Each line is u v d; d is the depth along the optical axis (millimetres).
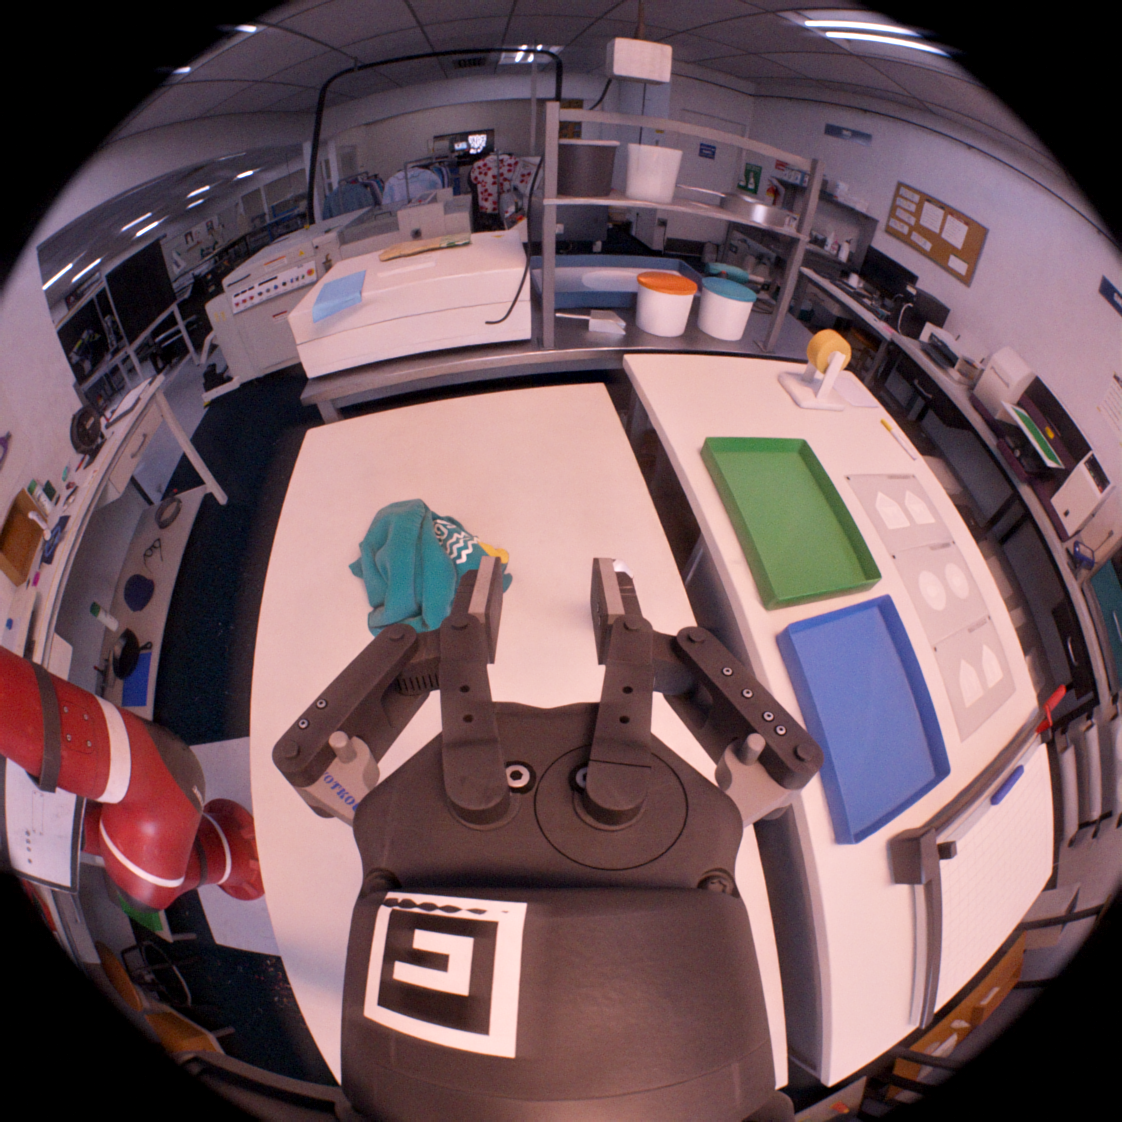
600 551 702
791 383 853
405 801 74
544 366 947
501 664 595
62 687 124
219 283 2750
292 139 1995
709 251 3763
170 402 2501
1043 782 318
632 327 977
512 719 96
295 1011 573
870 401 905
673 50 1297
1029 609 1368
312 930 347
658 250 3888
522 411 888
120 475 898
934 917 247
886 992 215
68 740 107
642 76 314
